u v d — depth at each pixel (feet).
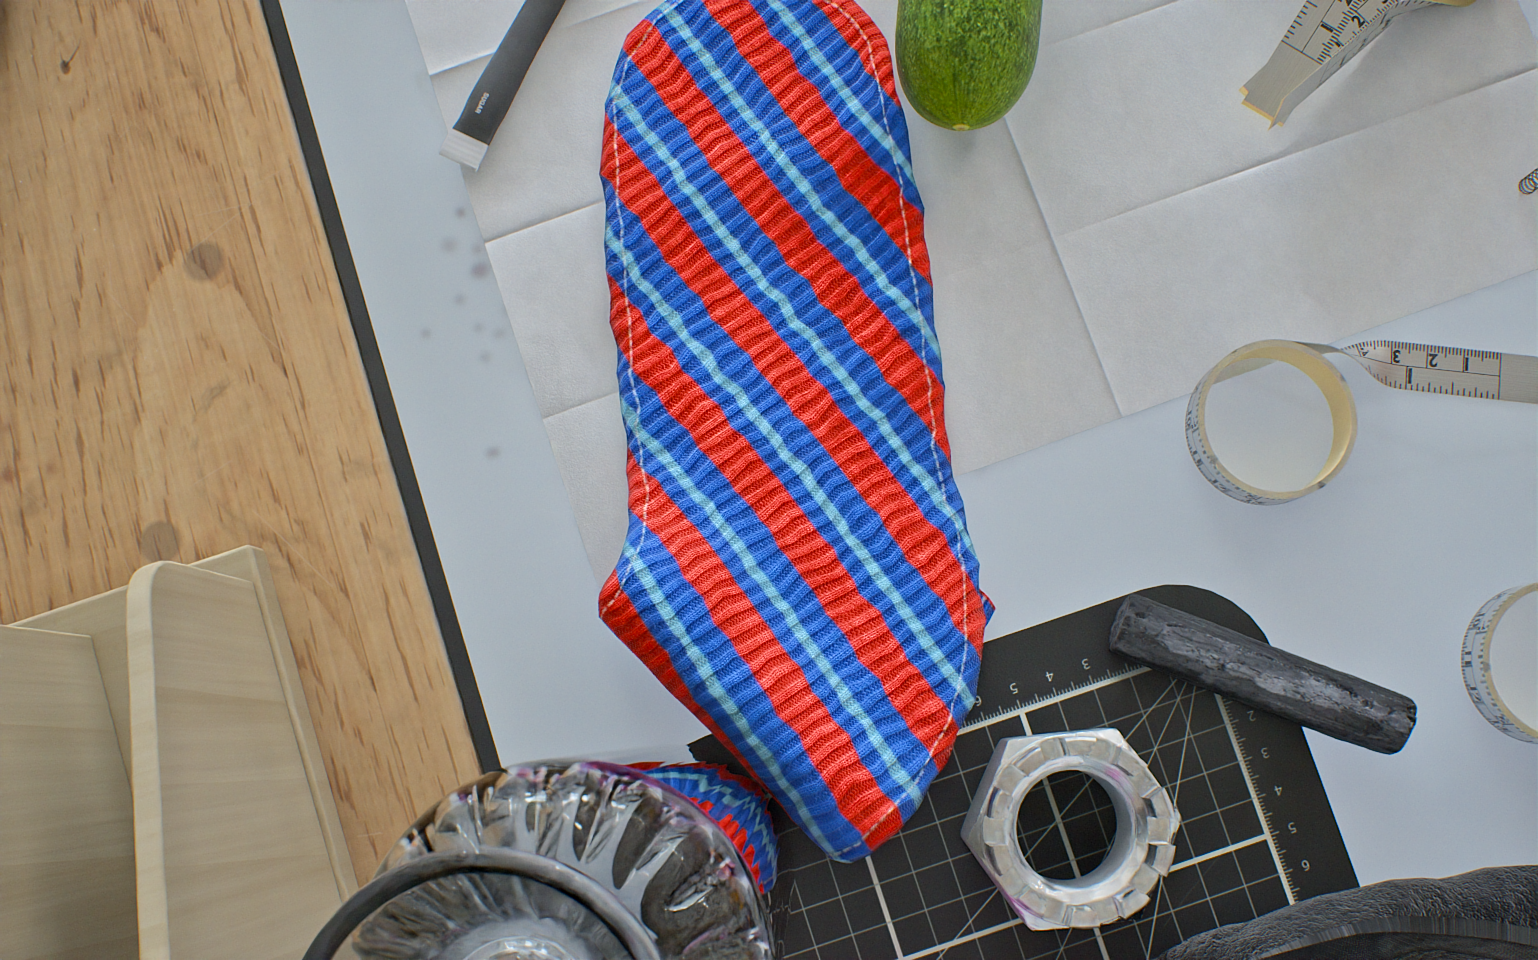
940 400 1.306
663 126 1.343
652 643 1.229
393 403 1.331
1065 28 1.360
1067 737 1.164
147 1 1.393
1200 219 1.331
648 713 1.288
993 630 1.288
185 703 1.051
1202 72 1.350
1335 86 1.345
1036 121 1.349
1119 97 1.349
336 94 1.375
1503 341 1.309
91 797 1.178
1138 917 1.174
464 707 1.298
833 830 1.205
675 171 1.332
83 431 1.337
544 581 1.306
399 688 1.296
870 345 1.308
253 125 1.372
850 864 1.256
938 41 1.241
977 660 1.253
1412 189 1.329
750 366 1.307
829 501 1.278
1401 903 1.173
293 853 1.161
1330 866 1.243
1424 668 1.272
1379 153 1.335
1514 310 1.313
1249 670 1.215
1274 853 1.246
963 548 1.274
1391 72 1.345
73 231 1.364
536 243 1.347
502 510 1.316
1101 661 1.273
